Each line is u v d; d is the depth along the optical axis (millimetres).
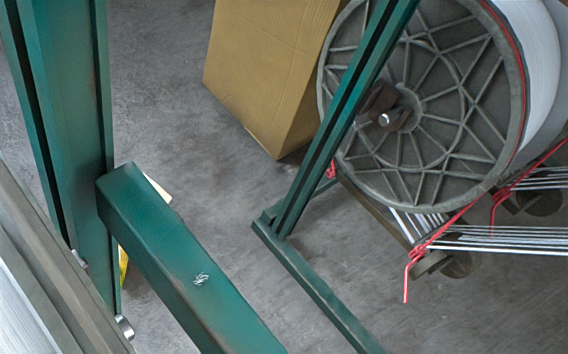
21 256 190
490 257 1543
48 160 344
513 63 803
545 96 892
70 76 259
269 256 1539
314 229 1571
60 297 195
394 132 1045
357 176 1221
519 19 839
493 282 1516
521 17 840
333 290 1503
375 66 932
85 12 233
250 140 1680
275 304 1488
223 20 1503
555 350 1447
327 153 1151
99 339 153
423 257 1188
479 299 1497
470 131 923
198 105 1727
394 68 993
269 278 1515
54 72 244
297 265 1485
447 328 1466
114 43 1816
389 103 1011
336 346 1446
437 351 1443
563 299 1499
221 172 1638
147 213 307
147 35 1829
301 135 1606
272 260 1535
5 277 221
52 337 185
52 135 289
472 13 814
